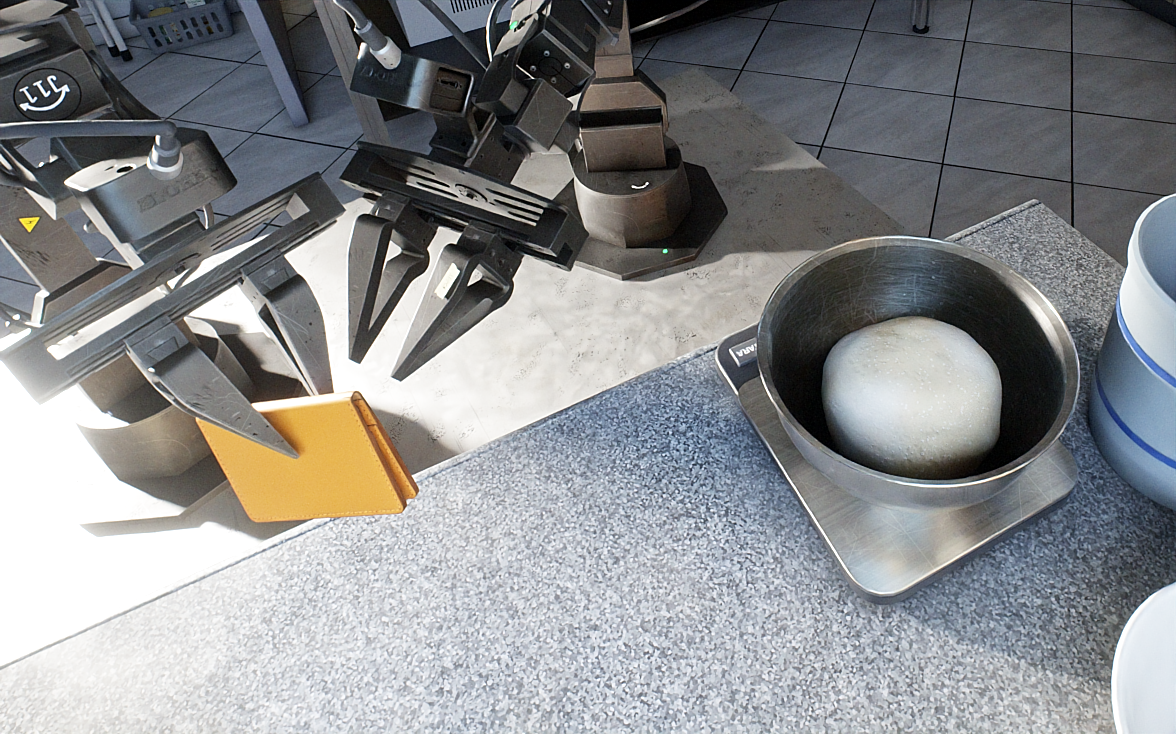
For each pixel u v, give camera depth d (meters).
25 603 0.689
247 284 0.430
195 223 0.401
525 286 0.944
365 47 0.426
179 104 2.516
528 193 0.469
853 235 0.986
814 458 0.464
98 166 0.349
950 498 0.441
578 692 0.452
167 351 0.394
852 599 0.483
